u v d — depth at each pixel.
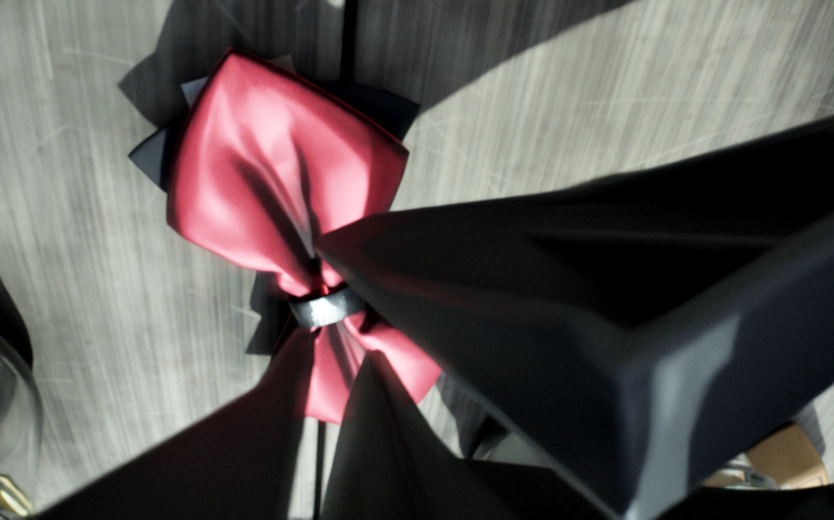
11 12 0.135
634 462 0.061
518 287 0.099
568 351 0.061
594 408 0.061
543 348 0.065
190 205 0.148
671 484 0.066
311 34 0.152
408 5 0.152
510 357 0.072
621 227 0.106
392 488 0.084
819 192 0.101
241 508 0.064
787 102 0.191
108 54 0.145
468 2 0.154
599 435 0.062
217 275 0.191
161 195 0.171
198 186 0.145
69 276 0.181
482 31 0.160
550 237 0.103
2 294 0.180
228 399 0.225
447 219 0.120
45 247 0.173
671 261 0.081
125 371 0.207
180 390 0.218
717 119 0.190
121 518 0.056
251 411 0.083
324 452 0.256
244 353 0.212
